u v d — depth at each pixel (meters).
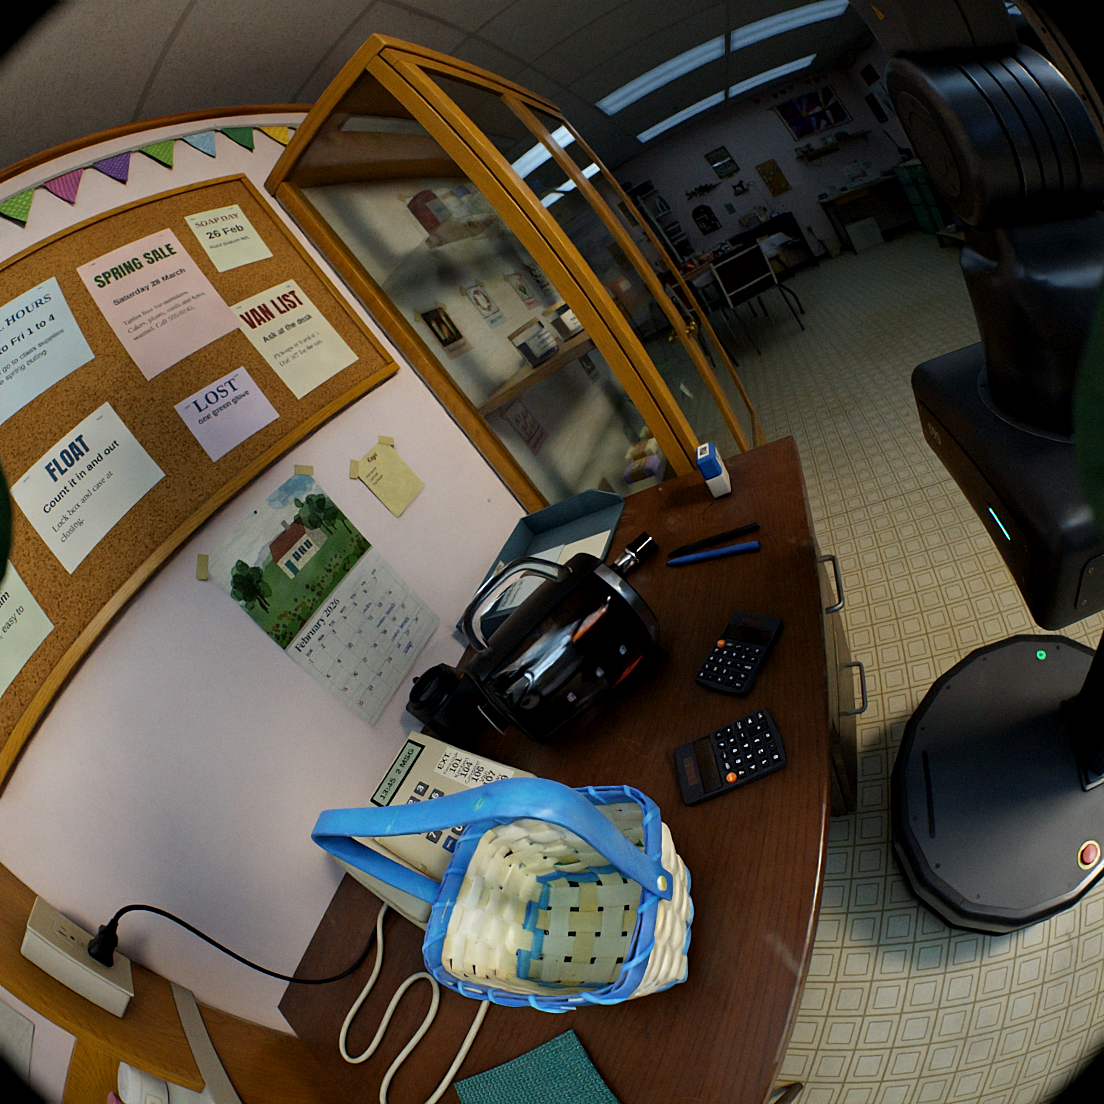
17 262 0.232
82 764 0.299
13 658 0.252
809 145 3.383
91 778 0.303
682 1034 0.187
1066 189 0.060
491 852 0.336
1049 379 0.136
